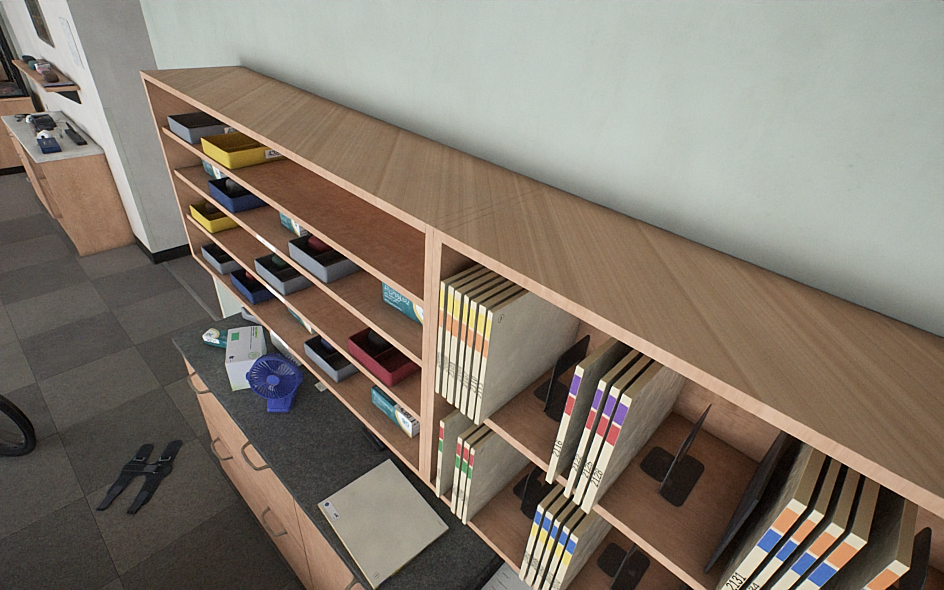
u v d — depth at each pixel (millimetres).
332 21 1181
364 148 993
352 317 1257
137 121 3359
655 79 707
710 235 734
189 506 2222
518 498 1038
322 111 1206
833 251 631
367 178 856
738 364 507
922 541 572
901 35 517
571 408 632
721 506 718
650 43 694
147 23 2056
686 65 672
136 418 2605
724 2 615
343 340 1178
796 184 633
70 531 2084
